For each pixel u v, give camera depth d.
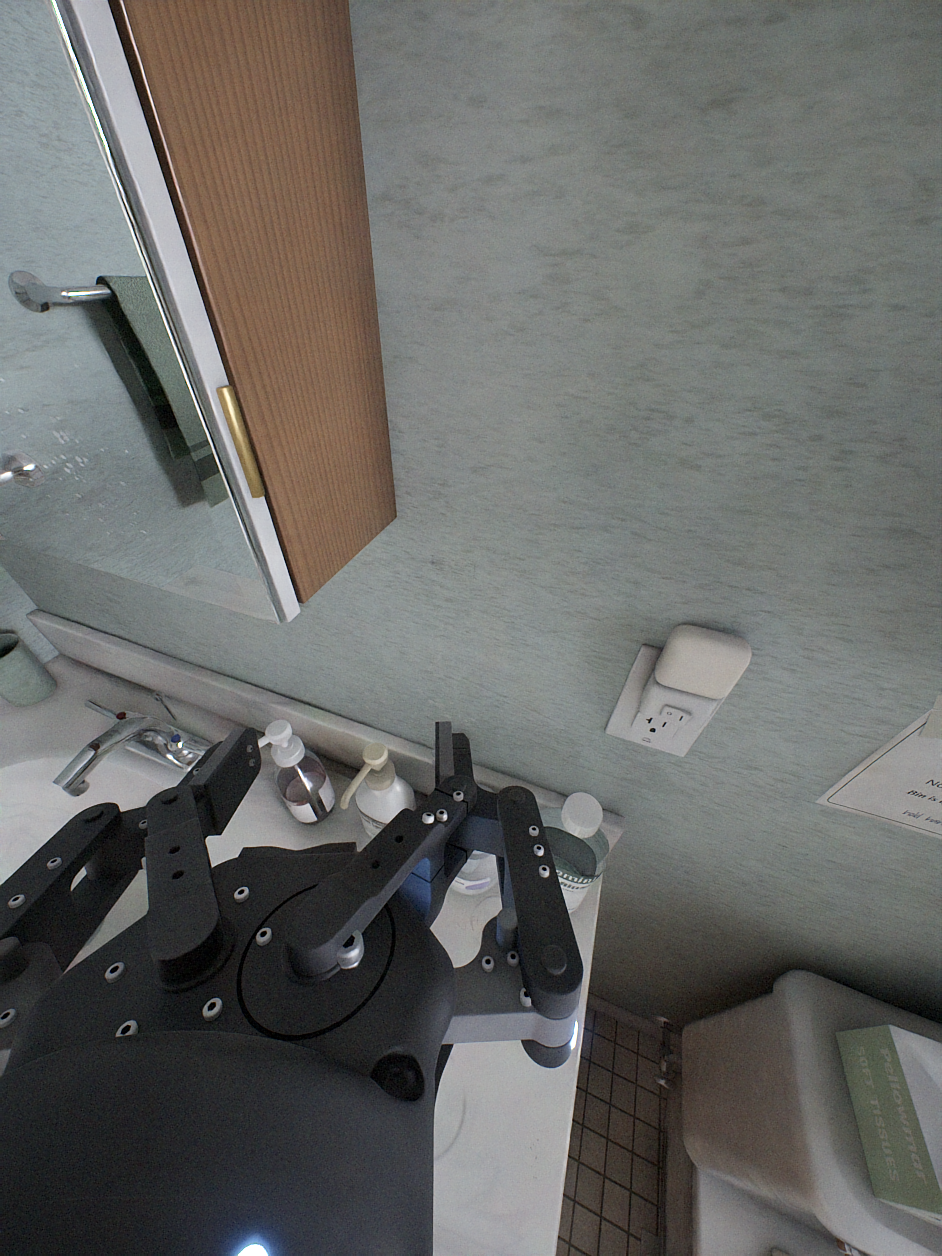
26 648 0.641
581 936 0.458
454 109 0.178
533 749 0.453
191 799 0.131
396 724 0.525
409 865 0.105
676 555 0.264
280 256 0.168
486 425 0.255
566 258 0.195
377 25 0.171
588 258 0.192
